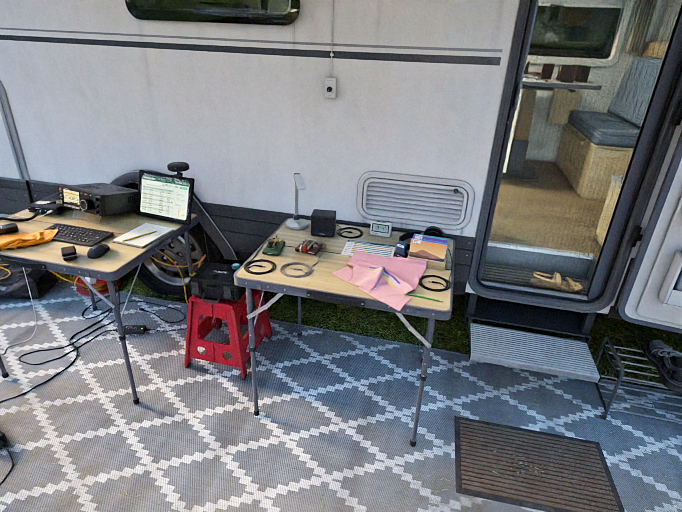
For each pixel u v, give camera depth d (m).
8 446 1.765
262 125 2.079
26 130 2.410
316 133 2.034
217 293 2.030
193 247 2.627
